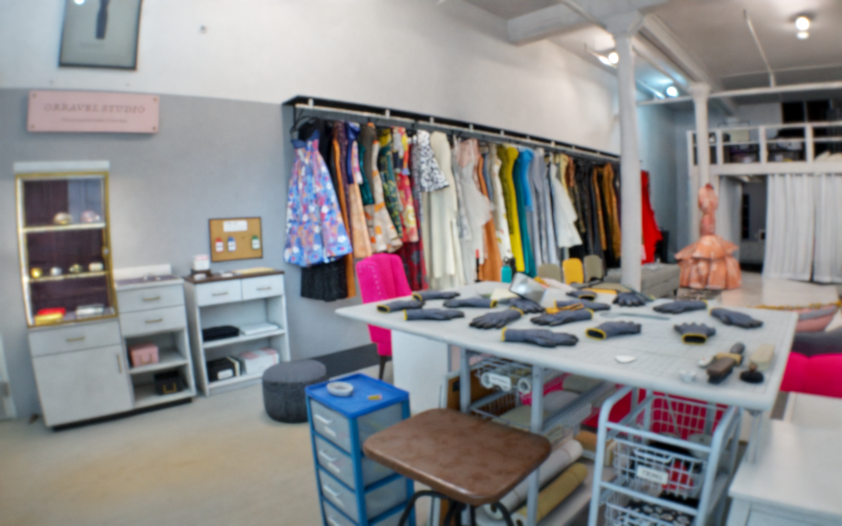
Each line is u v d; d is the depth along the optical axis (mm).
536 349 1309
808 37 5510
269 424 2791
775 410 1326
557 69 7132
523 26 5967
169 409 2917
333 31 4209
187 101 3299
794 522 657
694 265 7174
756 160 7949
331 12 4170
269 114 3826
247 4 3558
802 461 782
